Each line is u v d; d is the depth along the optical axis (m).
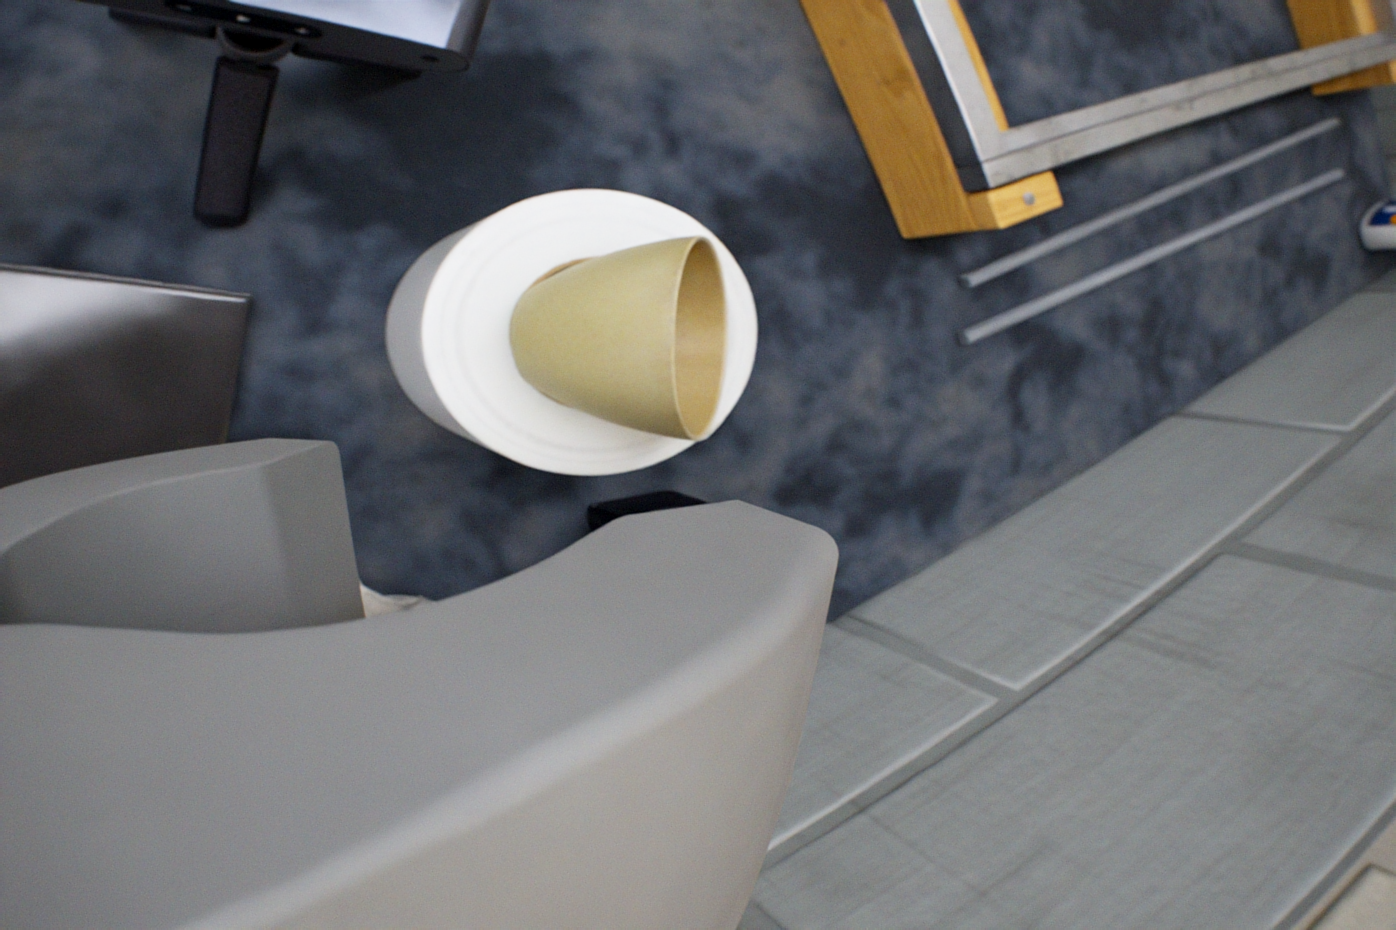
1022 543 0.629
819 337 0.552
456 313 0.348
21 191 0.344
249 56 0.297
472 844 0.052
